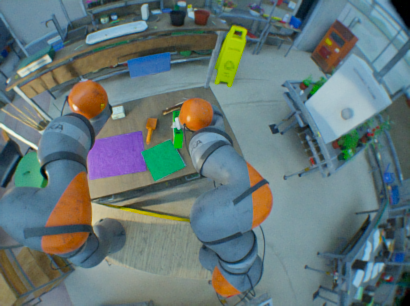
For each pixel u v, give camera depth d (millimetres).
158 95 1220
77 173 296
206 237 355
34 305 1062
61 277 1165
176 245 902
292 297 1266
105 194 980
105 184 1001
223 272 454
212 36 765
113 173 1020
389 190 1222
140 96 2193
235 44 1630
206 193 386
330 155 1160
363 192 1677
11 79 551
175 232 928
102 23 1629
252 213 309
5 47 3089
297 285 1323
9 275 654
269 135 2011
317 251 1457
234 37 1633
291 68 2582
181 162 1040
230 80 2156
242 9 1931
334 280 969
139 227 936
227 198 336
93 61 740
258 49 2510
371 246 759
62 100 2220
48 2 1067
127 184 1002
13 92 2414
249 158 1902
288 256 1486
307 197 1723
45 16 1247
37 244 198
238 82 2315
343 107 278
